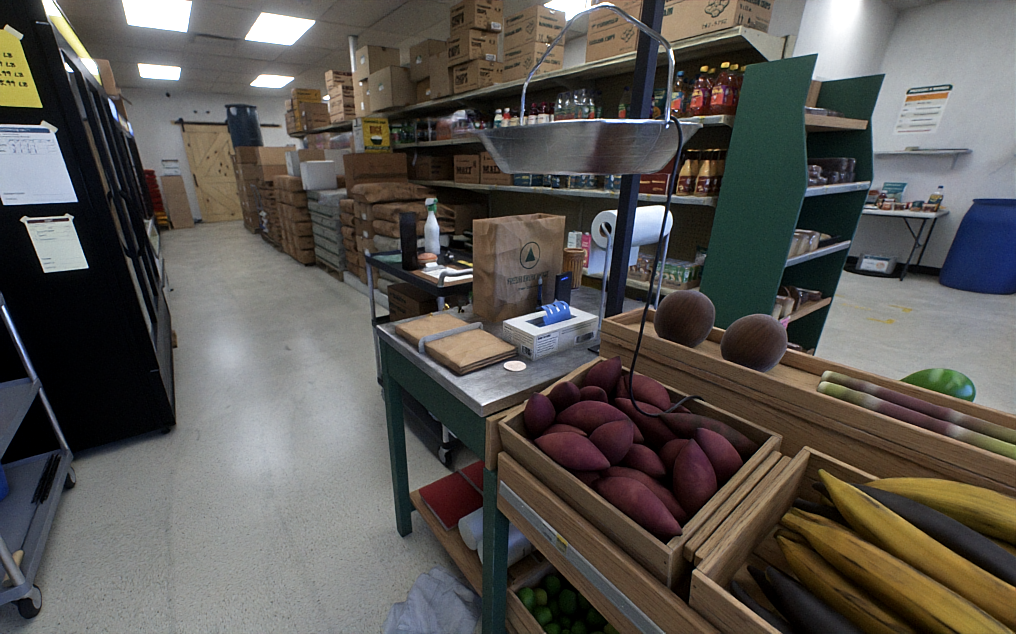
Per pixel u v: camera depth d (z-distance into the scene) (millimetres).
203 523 1643
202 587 1394
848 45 4301
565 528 728
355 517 1662
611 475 703
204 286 4850
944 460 560
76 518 1673
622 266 997
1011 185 4327
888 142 4989
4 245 1629
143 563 1480
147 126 9062
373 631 1257
